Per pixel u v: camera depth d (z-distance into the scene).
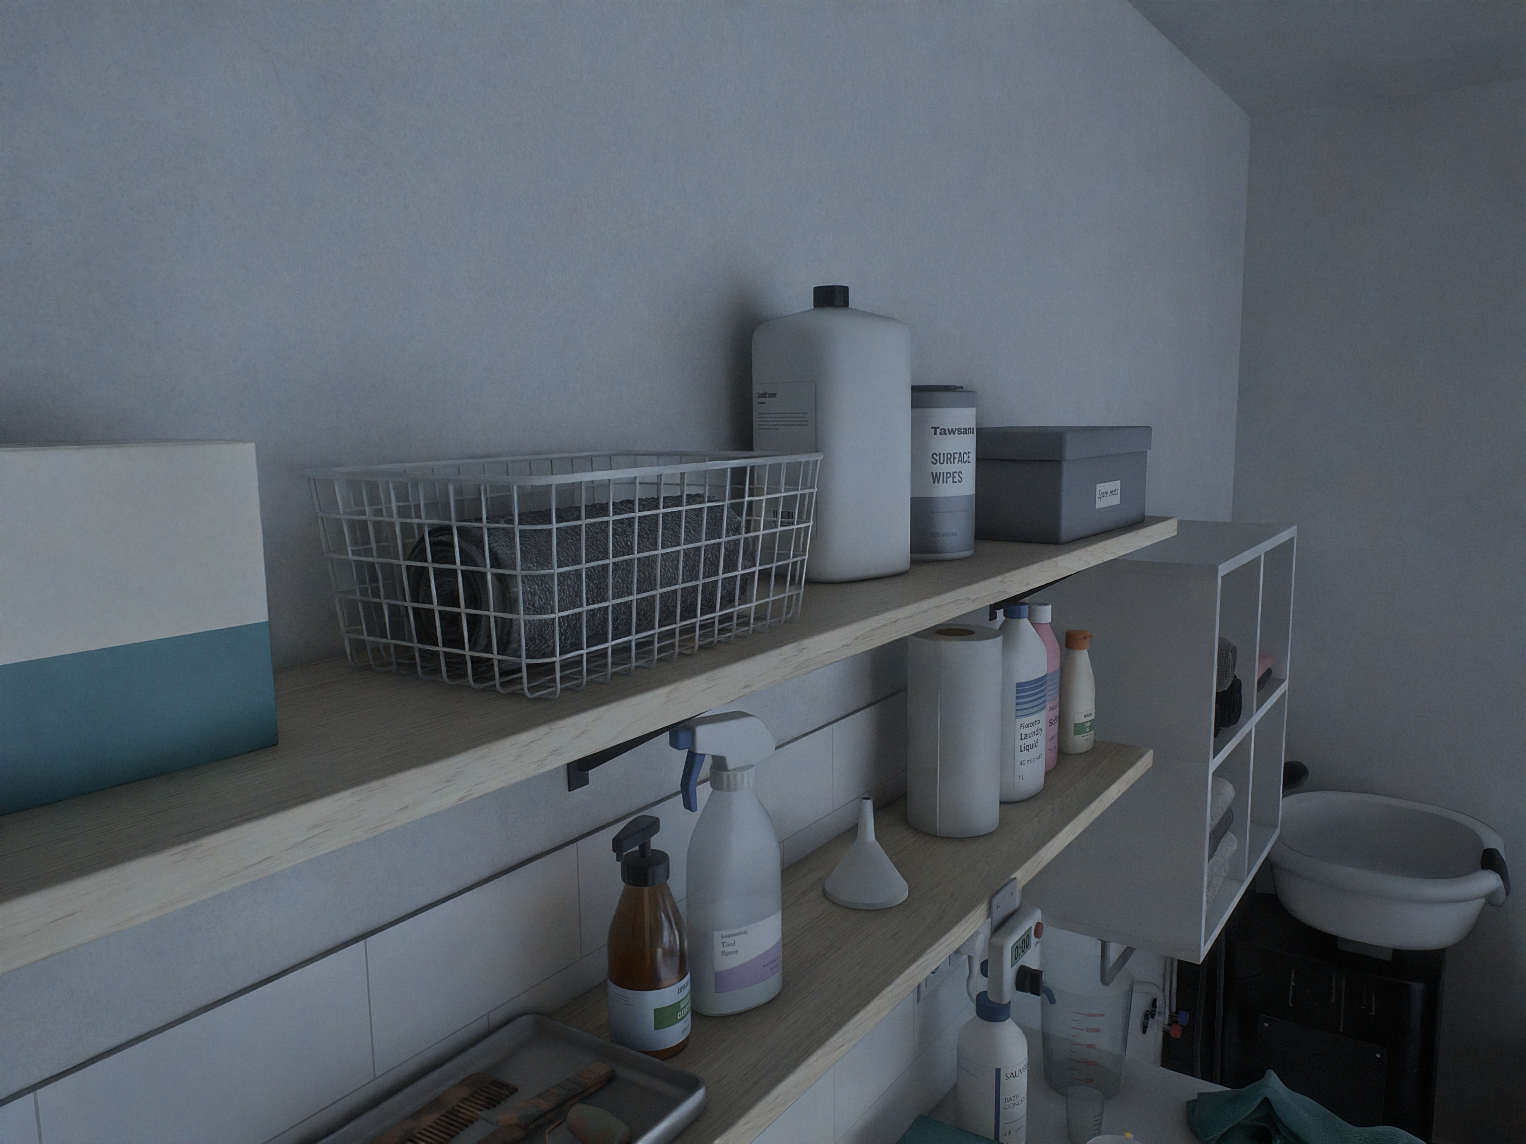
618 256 0.908
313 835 0.449
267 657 0.515
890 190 1.267
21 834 0.416
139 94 0.595
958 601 0.941
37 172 0.558
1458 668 2.580
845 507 0.964
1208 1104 1.482
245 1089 0.680
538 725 0.550
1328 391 2.657
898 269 1.296
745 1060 0.828
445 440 0.778
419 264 0.749
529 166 0.823
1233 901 1.796
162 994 0.641
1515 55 2.217
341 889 0.734
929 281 1.362
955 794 1.240
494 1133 0.733
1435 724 2.620
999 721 1.258
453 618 0.643
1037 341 1.663
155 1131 0.636
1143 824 1.647
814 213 1.142
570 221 0.861
